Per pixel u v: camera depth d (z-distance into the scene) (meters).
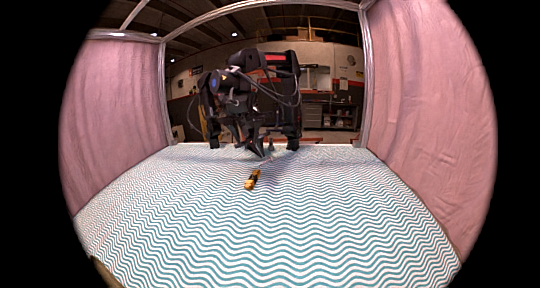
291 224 0.248
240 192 0.352
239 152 0.621
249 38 6.528
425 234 0.112
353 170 0.429
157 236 0.162
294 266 0.157
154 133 0.622
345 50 3.124
